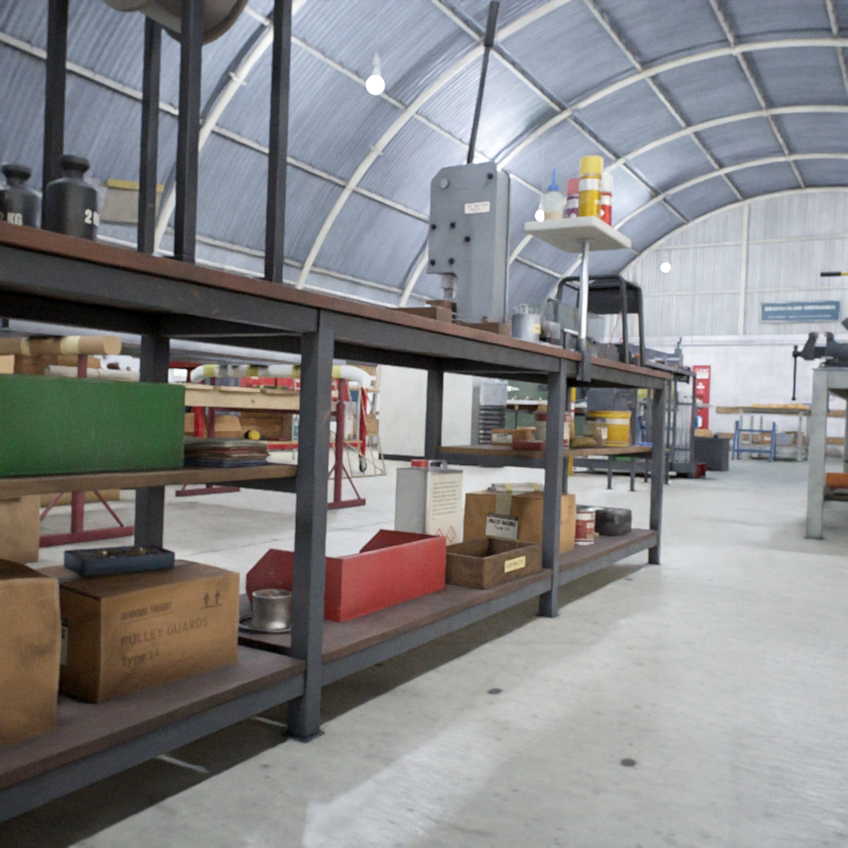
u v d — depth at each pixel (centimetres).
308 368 141.3
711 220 1792.0
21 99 715.4
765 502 612.3
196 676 130.1
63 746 102.0
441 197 226.8
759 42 1041.4
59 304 142.8
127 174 834.2
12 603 101.5
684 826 116.1
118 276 105.5
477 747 140.9
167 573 133.0
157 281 110.9
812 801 125.3
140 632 121.5
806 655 205.5
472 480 714.9
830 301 1663.8
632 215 1615.9
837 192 1669.8
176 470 123.0
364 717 152.8
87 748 103.8
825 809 122.9
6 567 108.4
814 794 127.7
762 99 1238.6
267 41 808.3
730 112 1303.2
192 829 110.2
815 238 1683.0
